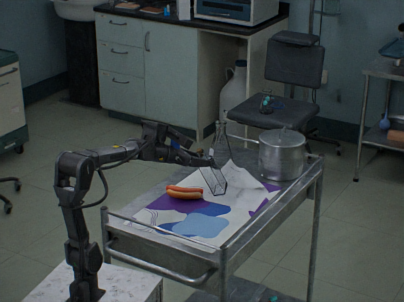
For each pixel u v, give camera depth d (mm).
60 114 5364
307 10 4741
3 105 4365
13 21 5225
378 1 4468
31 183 4312
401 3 4397
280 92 4993
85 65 5385
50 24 5576
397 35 4484
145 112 5025
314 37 4184
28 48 5424
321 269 3494
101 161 1819
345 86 4799
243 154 2688
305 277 3430
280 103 4207
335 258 3586
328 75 4835
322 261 3560
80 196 1763
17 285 3347
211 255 2045
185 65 4689
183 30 4595
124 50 4913
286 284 3376
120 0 5103
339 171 4507
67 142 4883
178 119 4887
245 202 2337
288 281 3398
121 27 4853
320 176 2591
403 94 4606
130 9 4849
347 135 4917
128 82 4996
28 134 4635
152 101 4950
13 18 5218
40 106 5513
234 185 2445
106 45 4981
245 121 4082
